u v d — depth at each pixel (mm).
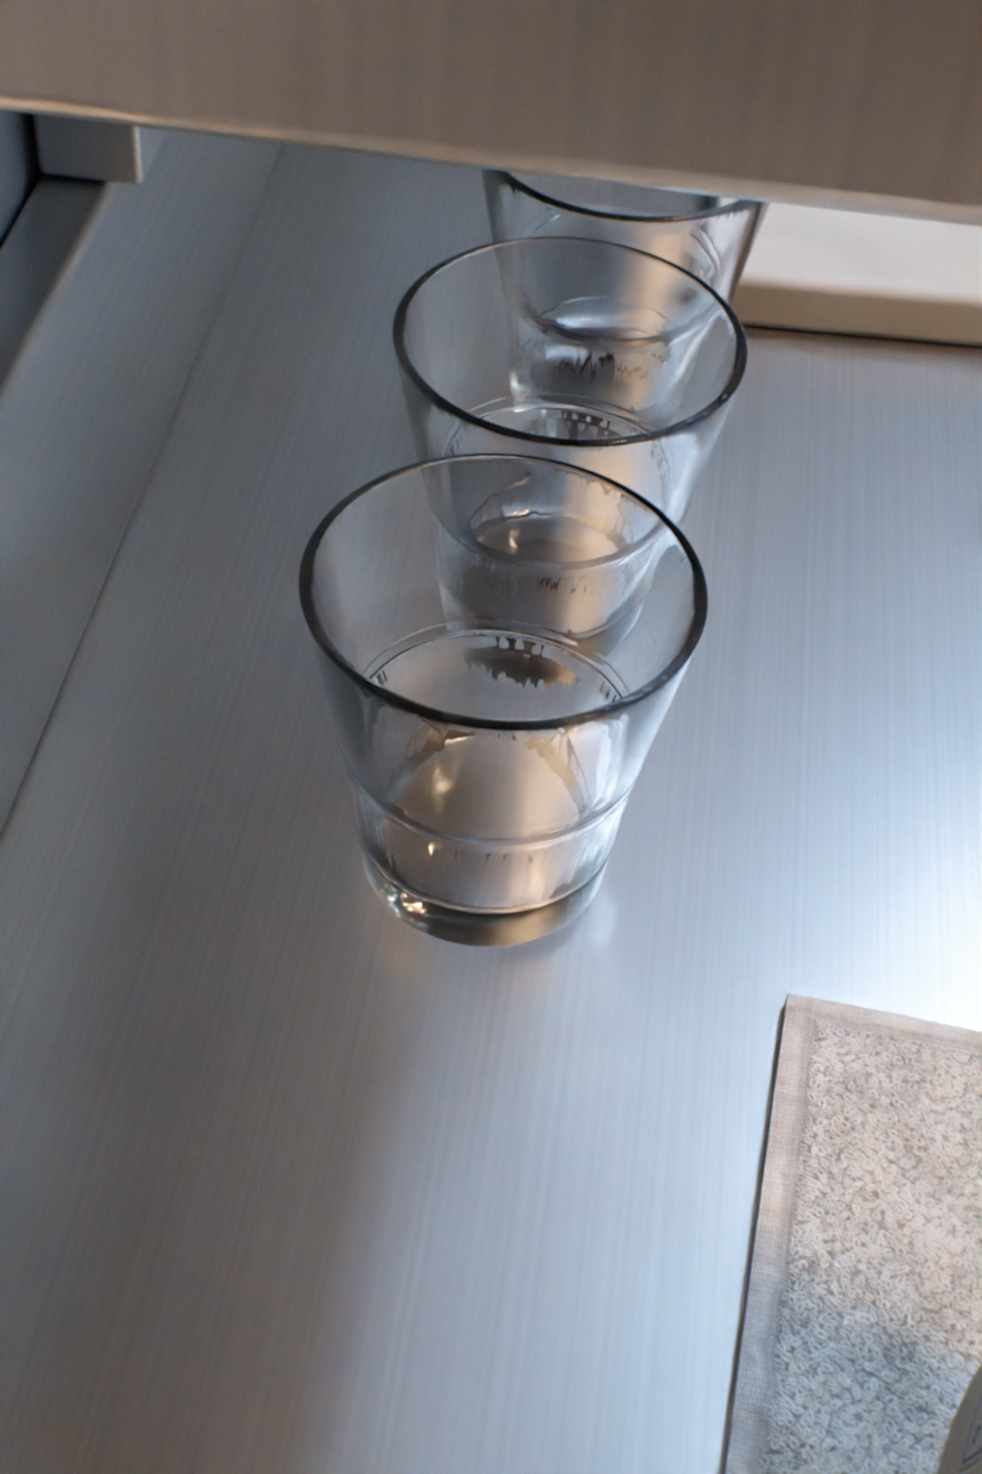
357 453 593
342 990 455
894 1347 397
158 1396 386
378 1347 395
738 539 575
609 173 93
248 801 494
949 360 643
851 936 475
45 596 490
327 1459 379
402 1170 423
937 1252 412
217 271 632
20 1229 409
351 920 470
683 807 501
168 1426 382
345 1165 423
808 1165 425
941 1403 389
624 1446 384
